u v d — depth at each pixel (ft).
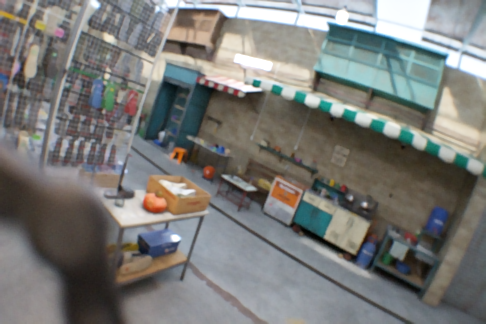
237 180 16.586
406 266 13.301
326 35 16.605
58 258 0.615
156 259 6.673
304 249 13.859
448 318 10.164
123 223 4.761
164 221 5.747
